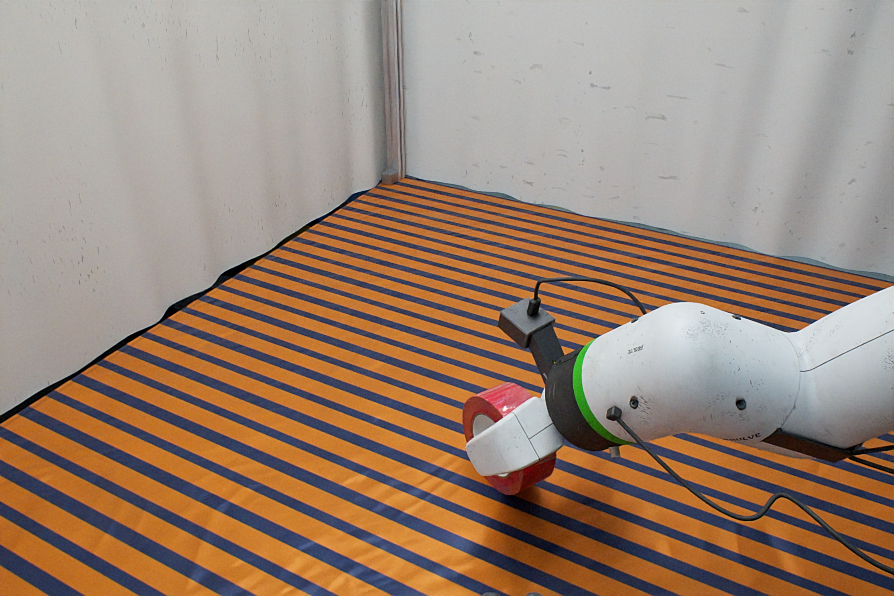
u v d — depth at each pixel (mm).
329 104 1463
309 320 1201
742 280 1318
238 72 1217
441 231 1480
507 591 766
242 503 866
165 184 1153
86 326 1079
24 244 958
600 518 849
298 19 1328
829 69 1215
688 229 1464
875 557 805
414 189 1660
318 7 1358
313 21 1358
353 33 1473
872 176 1263
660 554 807
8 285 961
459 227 1496
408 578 779
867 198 1283
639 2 1309
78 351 1075
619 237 1461
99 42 987
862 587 772
